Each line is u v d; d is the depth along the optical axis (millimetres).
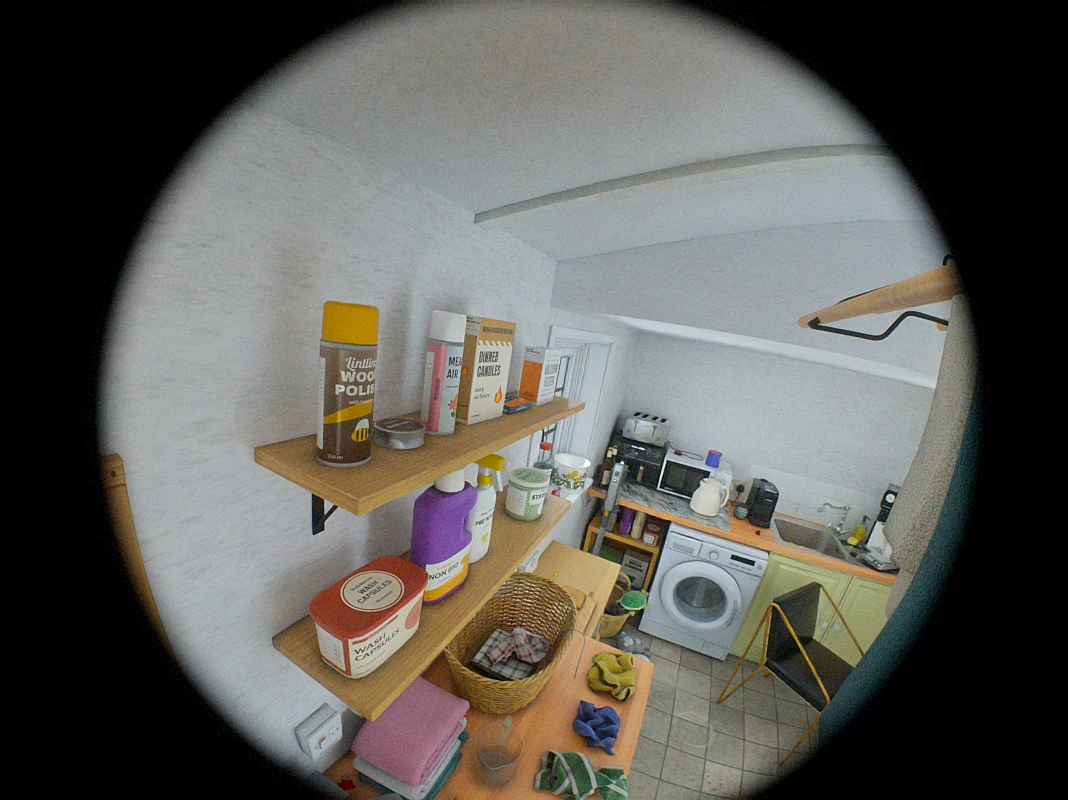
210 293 376
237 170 360
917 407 2198
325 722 644
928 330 832
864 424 2353
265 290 434
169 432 369
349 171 489
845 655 2064
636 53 344
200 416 398
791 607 1816
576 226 889
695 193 722
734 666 2315
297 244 455
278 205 417
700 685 2142
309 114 388
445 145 503
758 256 975
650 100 428
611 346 2129
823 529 2469
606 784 772
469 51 330
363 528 698
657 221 882
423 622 650
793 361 2479
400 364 686
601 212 809
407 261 637
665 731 1819
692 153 563
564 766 815
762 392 2588
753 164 560
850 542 2253
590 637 1398
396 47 309
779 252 952
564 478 2096
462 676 908
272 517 516
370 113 409
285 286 457
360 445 471
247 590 496
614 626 2407
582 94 414
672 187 649
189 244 341
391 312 635
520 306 1050
